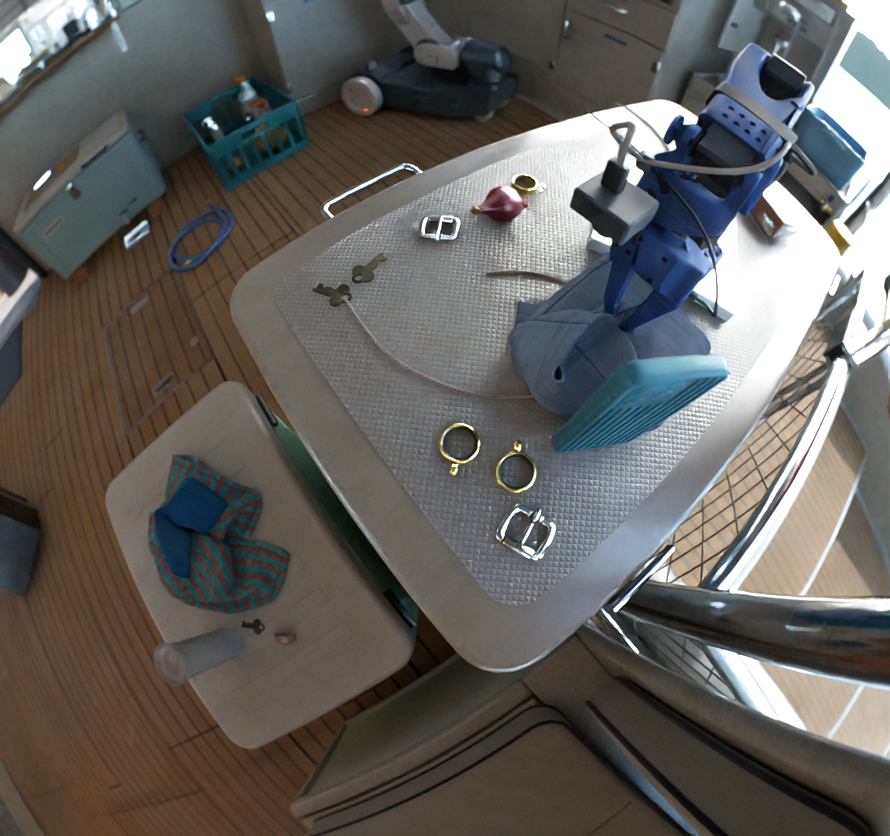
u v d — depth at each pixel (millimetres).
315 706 443
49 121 673
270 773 661
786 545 1275
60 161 817
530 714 387
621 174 154
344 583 502
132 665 731
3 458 914
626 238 172
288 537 521
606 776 321
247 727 424
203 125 1292
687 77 936
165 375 1004
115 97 861
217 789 621
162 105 1082
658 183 189
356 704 742
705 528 1089
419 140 1301
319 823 323
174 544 435
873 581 1350
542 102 1385
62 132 775
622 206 165
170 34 787
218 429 569
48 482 892
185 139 1333
